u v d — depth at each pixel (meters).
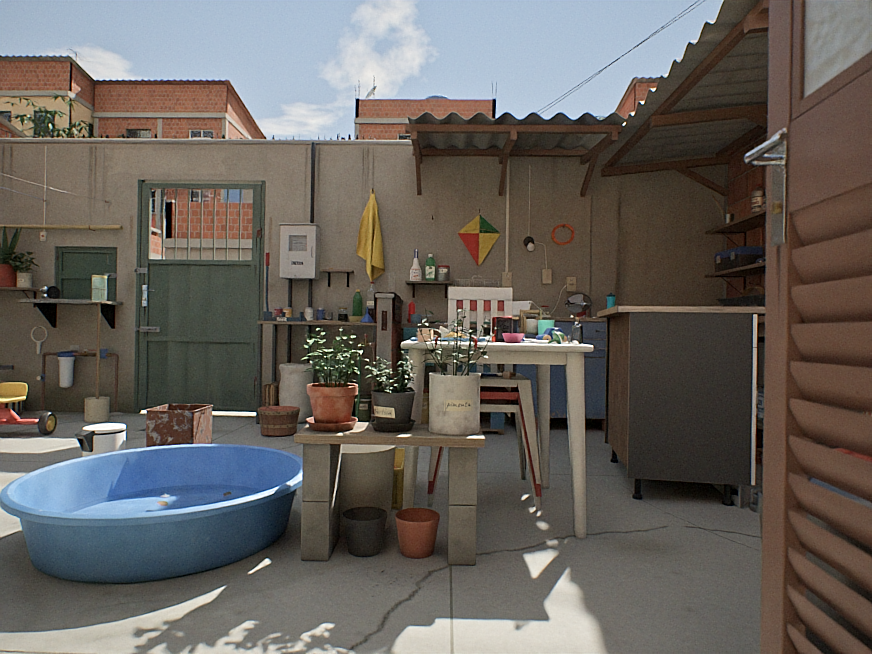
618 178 4.580
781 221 0.856
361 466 1.961
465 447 1.745
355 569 1.704
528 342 2.176
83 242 4.720
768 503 0.889
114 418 4.424
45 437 3.631
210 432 2.839
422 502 2.383
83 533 1.546
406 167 4.635
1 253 4.574
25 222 4.737
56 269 4.745
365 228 4.639
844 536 0.922
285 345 4.661
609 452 3.449
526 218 4.601
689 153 4.532
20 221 4.738
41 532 1.588
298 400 4.277
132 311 4.706
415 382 2.011
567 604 1.508
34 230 4.734
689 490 2.631
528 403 2.345
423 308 4.627
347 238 4.649
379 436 1.724
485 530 2.060
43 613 1.415
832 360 0.774
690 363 2.410
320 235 4.657
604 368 4.136
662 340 2.432
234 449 2.432
